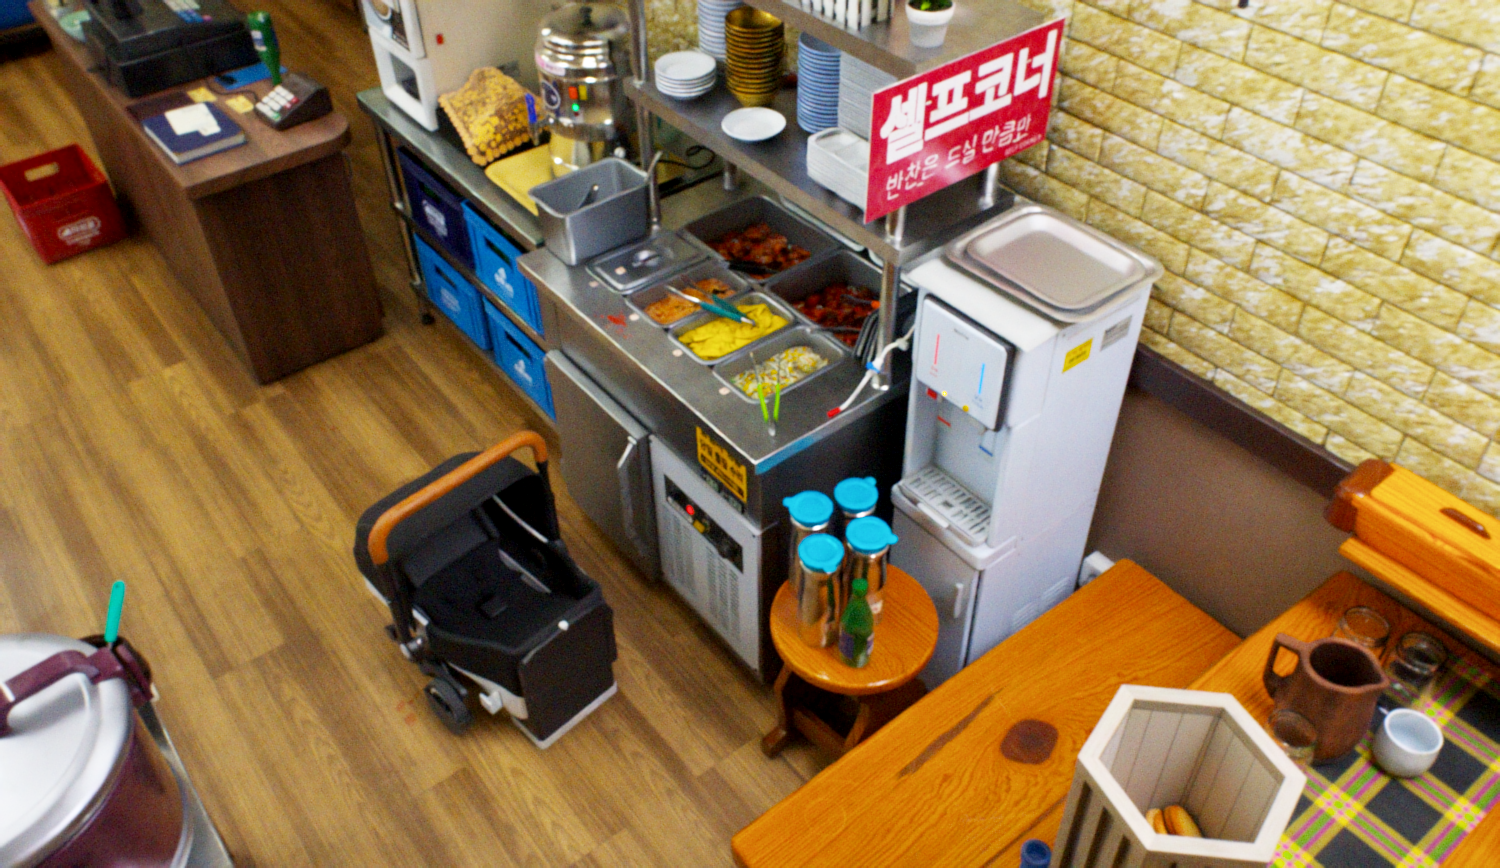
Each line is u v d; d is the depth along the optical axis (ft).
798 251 9.448
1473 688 6.265
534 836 8.320
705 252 9.047
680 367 8.015
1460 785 5.842
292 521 10.650
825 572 7.235
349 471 11.126
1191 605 8.017
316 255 11.673
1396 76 5.623
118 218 14.035
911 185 6.693
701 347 8.289
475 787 8.614
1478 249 5.646
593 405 9.072
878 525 7.432
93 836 5.240
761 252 9.443
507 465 8.723
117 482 11.063
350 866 8.176
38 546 10.468
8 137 16.174
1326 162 6.063
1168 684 7.542
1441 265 5.815
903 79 6.338
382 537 8.012
